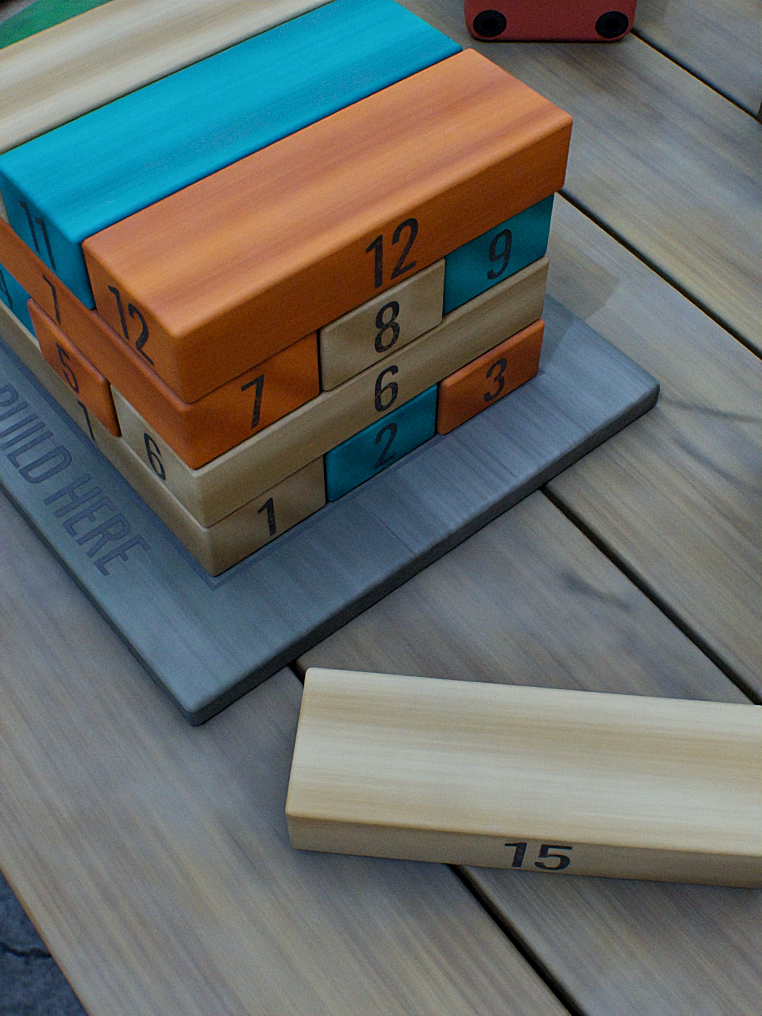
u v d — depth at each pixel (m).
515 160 0.392
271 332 0.367
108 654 0.435
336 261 0.366
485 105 0.401
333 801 0.373
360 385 0.417
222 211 0.369
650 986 0.372
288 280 0.357
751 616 0.448
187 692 0.412
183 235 0.363
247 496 0.415
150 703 0.425
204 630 0.425
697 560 0.462
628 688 0.431
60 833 0.397
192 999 0.368
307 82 0.406
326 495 0.454
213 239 0.362
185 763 0.412
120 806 0.403
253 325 0.359
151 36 0.421
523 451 0.472
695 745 0.385
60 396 0.471
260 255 0.359
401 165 0.382
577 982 0.373
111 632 0.440
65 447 0.470
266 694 0.427
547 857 0.380
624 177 0.585
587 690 0.430
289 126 0.393
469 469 0.466
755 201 0.577
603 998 0.370
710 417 0.501
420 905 0.386
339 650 0.438
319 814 0.371
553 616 0.447
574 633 0.443
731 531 0.469
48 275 0.399
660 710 0.392
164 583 0.436
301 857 0.394
